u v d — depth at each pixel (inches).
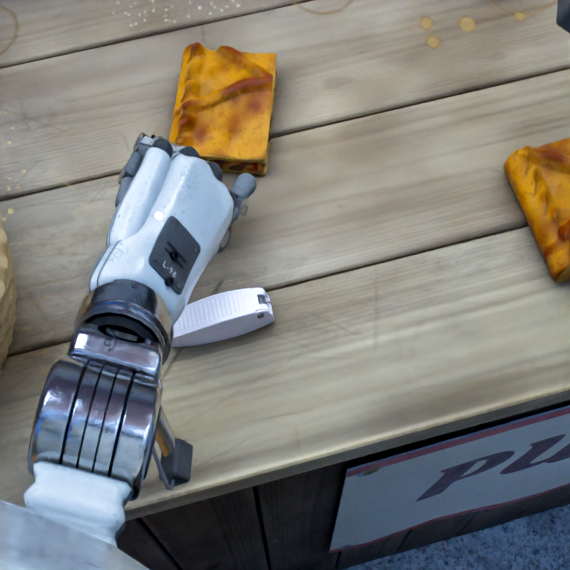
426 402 23.97
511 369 24.34
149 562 34.46
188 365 24.55
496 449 31.72
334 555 46.53
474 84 28.67
